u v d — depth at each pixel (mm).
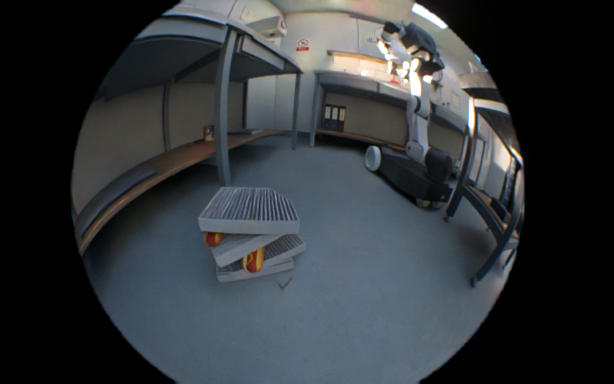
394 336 161
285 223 284
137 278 188
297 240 389
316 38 1318
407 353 93
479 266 196
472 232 417
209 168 963
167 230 410
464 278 208
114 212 174
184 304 208
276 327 221
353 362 126
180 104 718
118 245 230
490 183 910
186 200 597
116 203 193
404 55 1003
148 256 281
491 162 817
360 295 293
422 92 570
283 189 751
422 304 215
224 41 306
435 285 254
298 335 206
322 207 635
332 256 413
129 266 200
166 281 241
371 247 441
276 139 1988
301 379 96
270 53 567
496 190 688
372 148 1024
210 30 184
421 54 349
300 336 203
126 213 403
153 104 487
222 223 260
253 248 295
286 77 1814
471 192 348
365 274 350
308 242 460
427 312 183
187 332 142
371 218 580
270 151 1388
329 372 111
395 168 807
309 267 377
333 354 156
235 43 358
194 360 75
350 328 214
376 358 119
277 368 123
